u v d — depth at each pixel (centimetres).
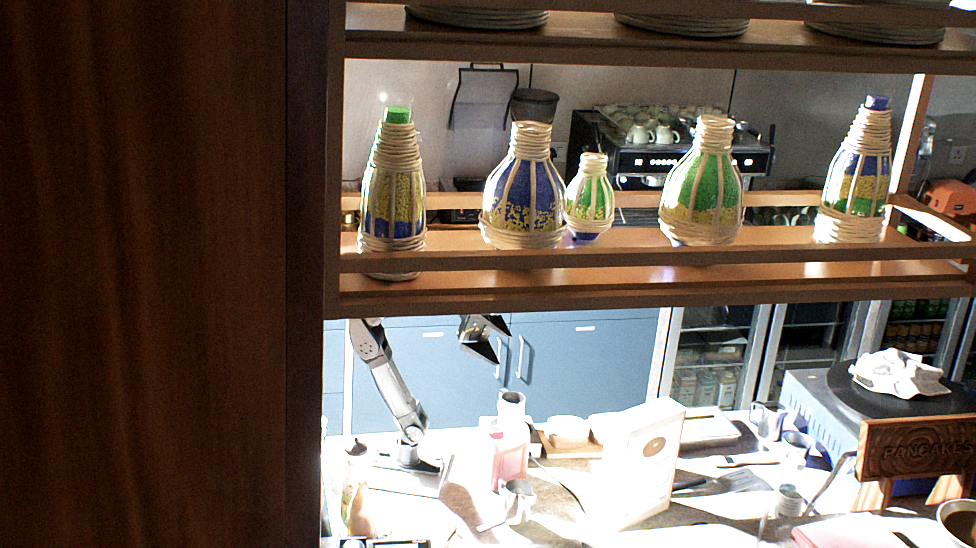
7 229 127.1
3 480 140.6
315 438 149.5
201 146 128.7
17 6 117.3
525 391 411.2
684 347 444.3
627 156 384.7
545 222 155.8
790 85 453.6
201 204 131.6
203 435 145.1
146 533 149.4
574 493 260.7
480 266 150.8
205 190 131.0
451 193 174.8
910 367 288.3
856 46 154.0
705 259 159.6
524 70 421.6
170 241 132.6
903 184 194.3
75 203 127.8
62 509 144.5
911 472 244.9
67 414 138.9
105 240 130.6
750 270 169.7
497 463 255.1
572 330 404.9
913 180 487.1
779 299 166.1
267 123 129.5
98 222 129.4
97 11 119.5
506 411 270.6
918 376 287.7
